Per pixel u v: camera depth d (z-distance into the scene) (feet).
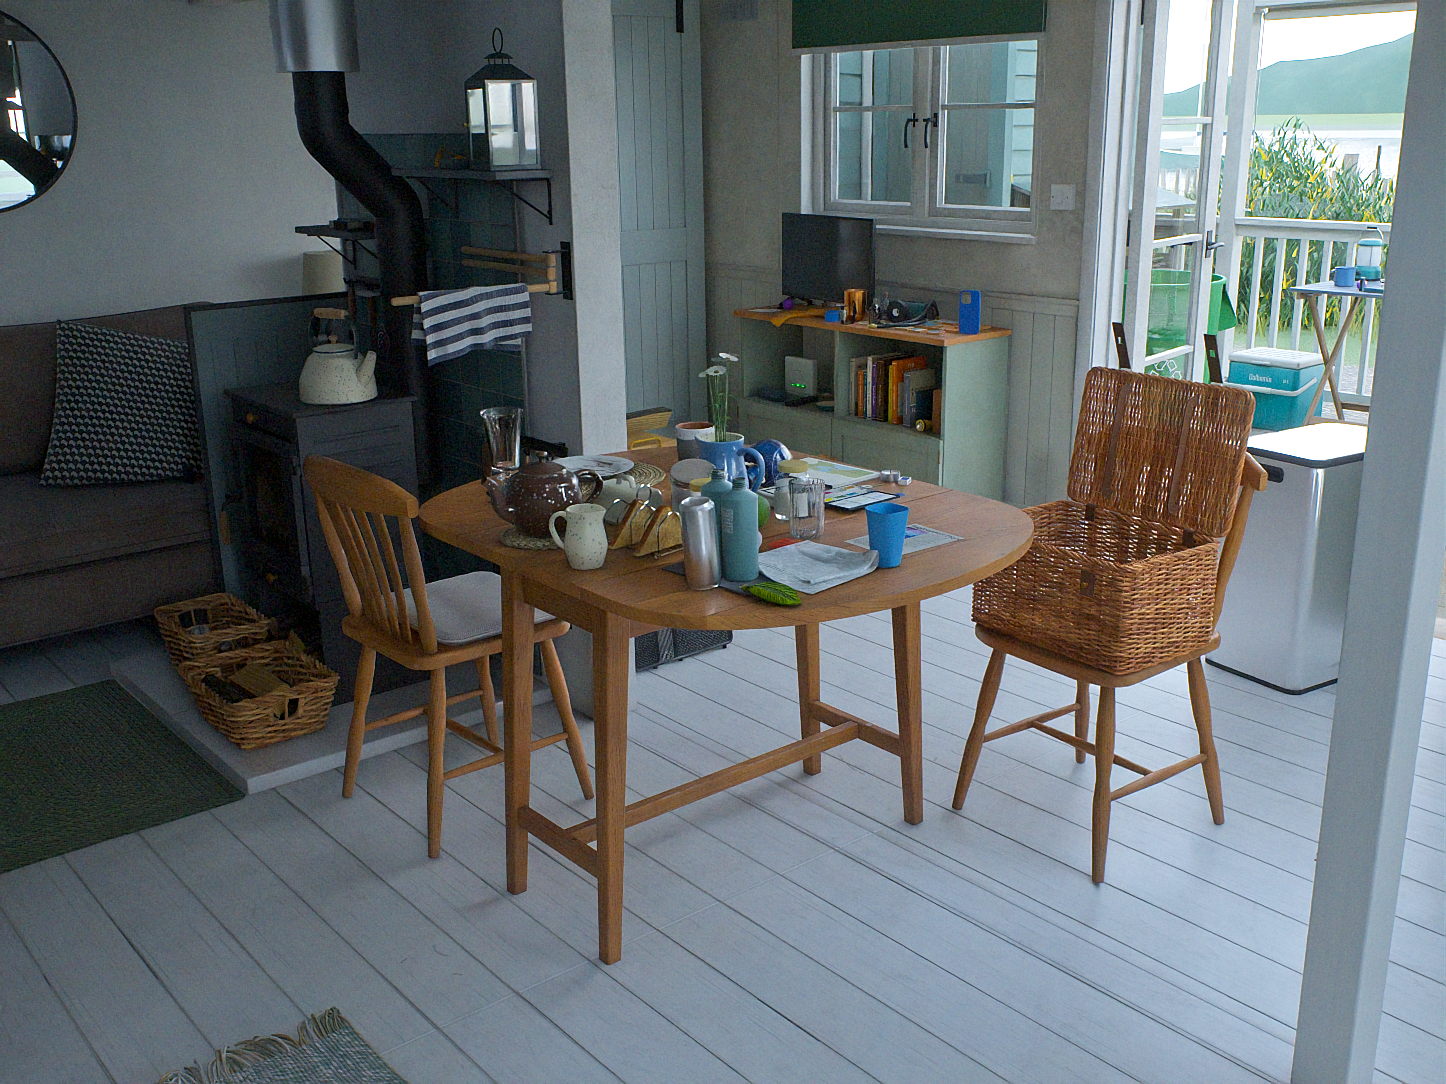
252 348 13.281
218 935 8.887
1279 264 23.218
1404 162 6.005
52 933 8.939
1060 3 15.383
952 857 9.671
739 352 20.670
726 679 12.797
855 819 10.215
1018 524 8.674
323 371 11.416
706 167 20.463
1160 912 8.966
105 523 12.868
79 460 13.763
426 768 11.135
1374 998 7.091
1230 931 8.746
